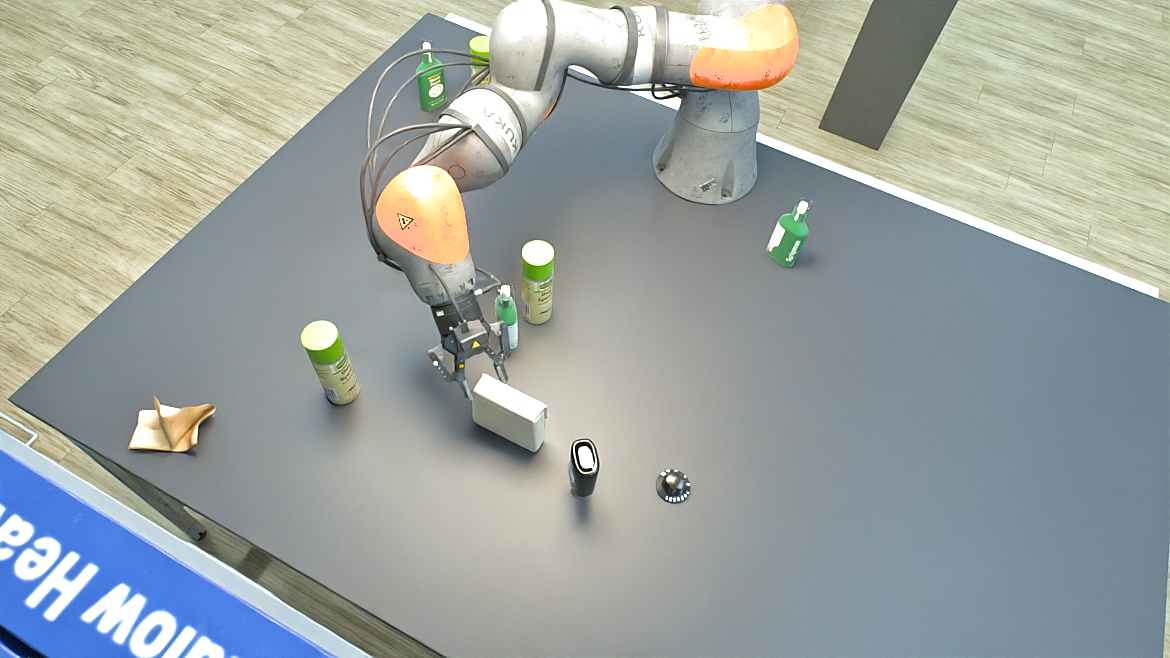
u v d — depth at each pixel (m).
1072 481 1.348
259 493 1.233
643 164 1.710
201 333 1.390
